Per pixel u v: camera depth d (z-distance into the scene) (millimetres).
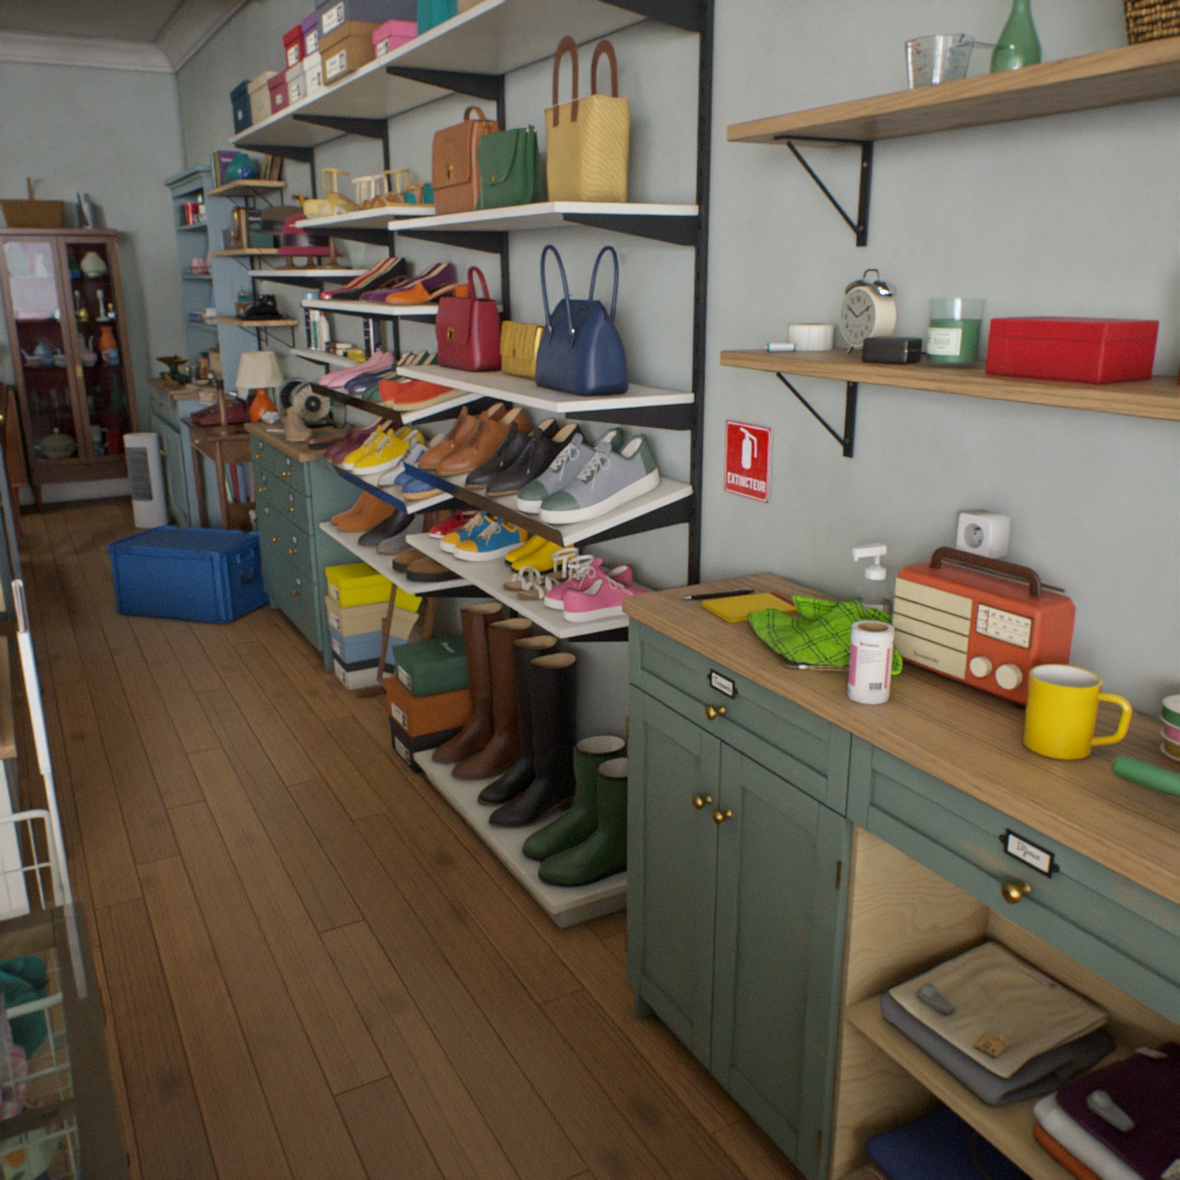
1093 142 1416
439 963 2399
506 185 2401
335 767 3350
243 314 5159
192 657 4315
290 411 4199
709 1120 1952
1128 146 1374
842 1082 1637
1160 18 1126
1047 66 1217
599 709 2922
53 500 7257
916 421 1760
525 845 2670
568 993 2297
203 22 5868
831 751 1509
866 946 1583
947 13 1591
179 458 5893
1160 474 1399
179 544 4810
